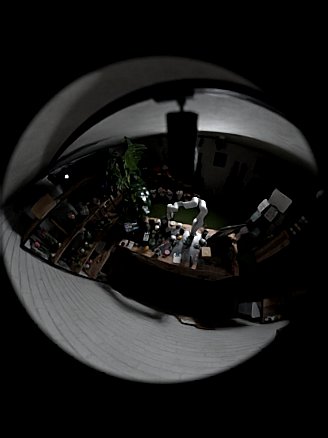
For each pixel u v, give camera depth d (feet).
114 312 1.686
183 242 4.425
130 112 0.842
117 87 0.244
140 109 0.803
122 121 1.171
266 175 6.392
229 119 0.908
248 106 0.311
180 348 0.810
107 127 1.250
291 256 3.934
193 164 0.831
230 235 4.359
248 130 1.100
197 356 0.528
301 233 4.867
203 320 2.525
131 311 2.274
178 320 2.612
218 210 10.044
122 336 0.848
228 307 3.572
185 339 1.187
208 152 8.076
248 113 0.447
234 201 8.752
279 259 4.437
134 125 1.694
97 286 3.035
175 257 3.897
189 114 0.429
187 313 3.861
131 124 1.541
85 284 2.385
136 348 0.633
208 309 3.826
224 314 3.314
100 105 0.418
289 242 2.405
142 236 4.856
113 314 1.555
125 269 6.244
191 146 0.662
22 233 0.995
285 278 3.015
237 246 4.202
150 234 4.883
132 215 4.798
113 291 3.657
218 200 9.438
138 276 5.868
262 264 4.823
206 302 4.169
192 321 2.385
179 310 4.079
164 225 4.545
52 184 3.724
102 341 0.511
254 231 3.065
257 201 8.028
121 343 0.647
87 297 1.631
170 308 4.225
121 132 2.188
